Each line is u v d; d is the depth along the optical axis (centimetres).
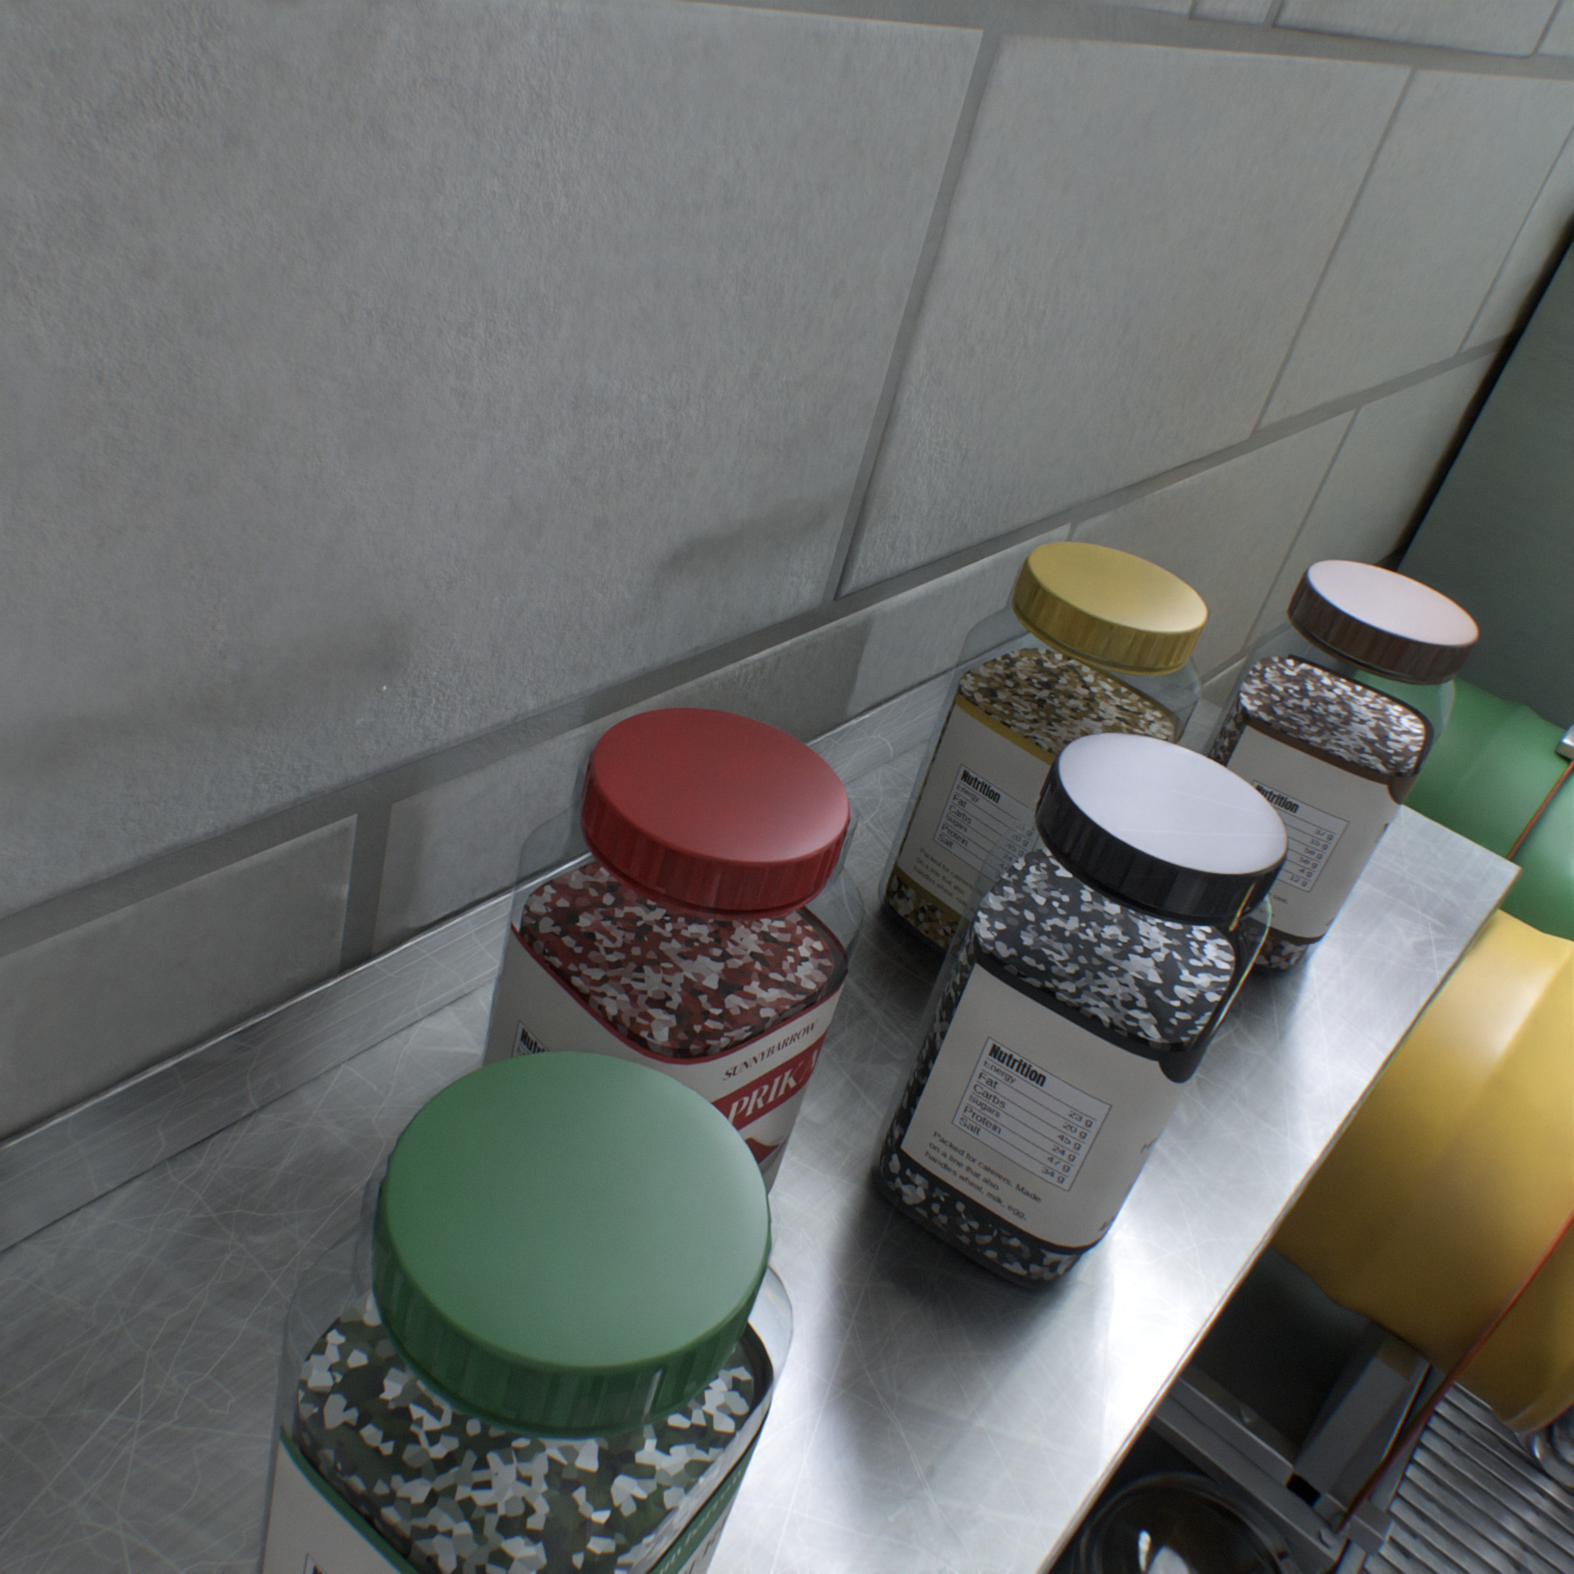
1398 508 140.7
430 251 35.3
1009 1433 43.5
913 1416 43.2
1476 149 99.2
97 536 32.3
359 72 31.6
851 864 64.7
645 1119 28.0
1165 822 41.6
